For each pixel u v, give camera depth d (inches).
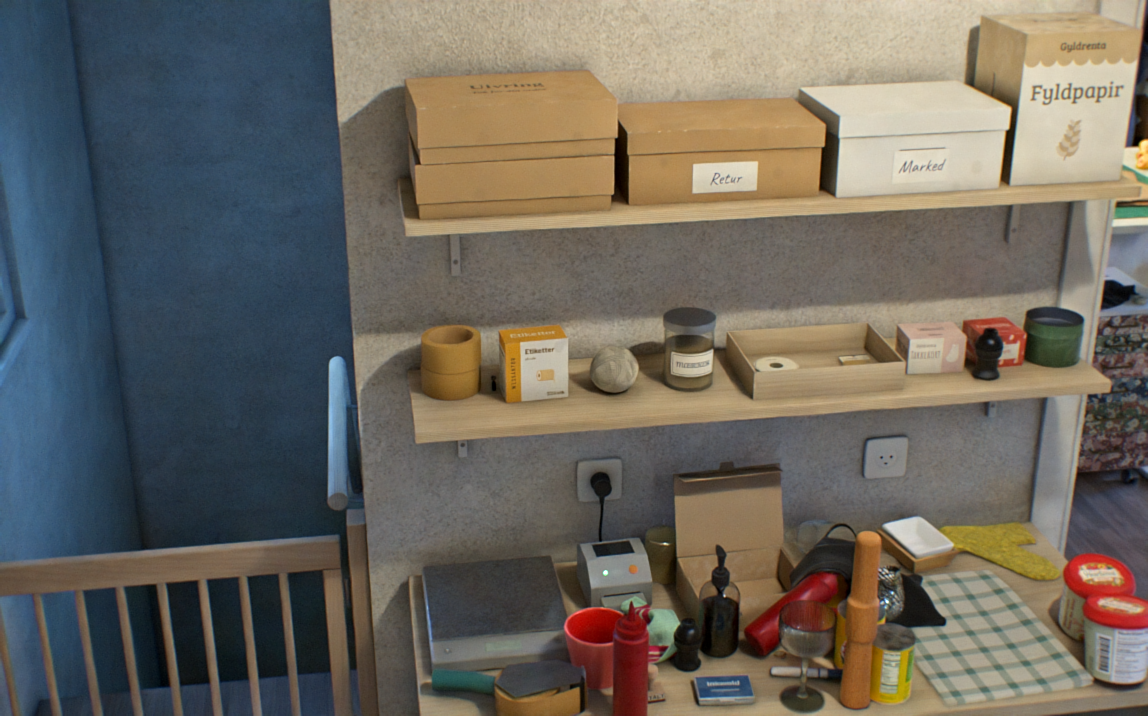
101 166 193.91
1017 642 93.72
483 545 103.09
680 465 103.07
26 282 153.29
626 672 84.76
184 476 213.11
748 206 85.73
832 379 92.31
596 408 91.05
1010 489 108.24
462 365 91.42
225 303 203.91
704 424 102.09
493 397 92.71
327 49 192.59
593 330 97.99
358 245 93.14
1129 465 186.77
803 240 97.83
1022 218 99.73
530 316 96.88
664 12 90.40
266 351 207.60
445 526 102.02
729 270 97.84
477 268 94.99
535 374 91.51
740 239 97.09
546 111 82.18
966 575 101.24
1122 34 86.55
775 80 93.21
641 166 85.11
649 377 95.50
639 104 90.69
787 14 91.66
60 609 159.50
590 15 89.76
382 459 99.26
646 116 87.71
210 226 199.34
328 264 204.04
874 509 107.05
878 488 106.39
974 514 108.60
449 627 93.84
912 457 105.82
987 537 105.52
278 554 102.07
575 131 82.95
